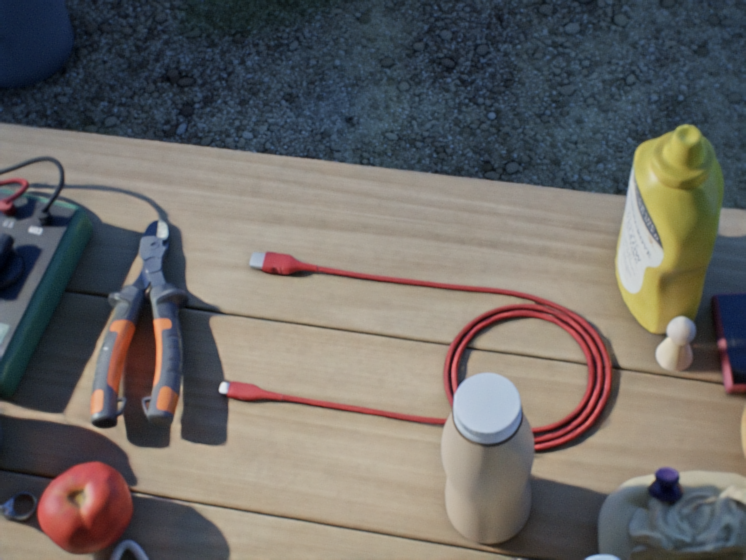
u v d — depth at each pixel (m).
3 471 0.924
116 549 0.877
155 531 0.890
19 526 0.900
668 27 2.153
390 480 0.894
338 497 0.891
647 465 0.884
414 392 0.927
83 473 0.857
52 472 0.919
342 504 0.888
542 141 2.056
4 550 0.892
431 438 0.908
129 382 0.951
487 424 0.718
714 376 0.913
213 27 2.240
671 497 0.823
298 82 2.161
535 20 2.186
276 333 0.962
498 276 0.970
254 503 0.894
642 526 0.820
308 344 0.954
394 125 2.098
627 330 0.938
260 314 0.971
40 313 0.959
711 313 0.939
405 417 0.912
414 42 2.184
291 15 2.239
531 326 0.946
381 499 0.888
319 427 0.919
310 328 0.961
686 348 0.902
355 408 0.919
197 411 0.934
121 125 2.147
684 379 0.915
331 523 0.883
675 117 2.057
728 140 2.026
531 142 2.057
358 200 1.016
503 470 0.752
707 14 2.160
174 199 1.032
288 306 0.972
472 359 0.937
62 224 0.984
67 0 2.303
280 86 2.160
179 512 0.895
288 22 2.231
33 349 0.962
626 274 0.924
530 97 2.103
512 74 2.130
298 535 0.879
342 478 0.898
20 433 0.937
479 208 1.003
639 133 2.048
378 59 2.172
